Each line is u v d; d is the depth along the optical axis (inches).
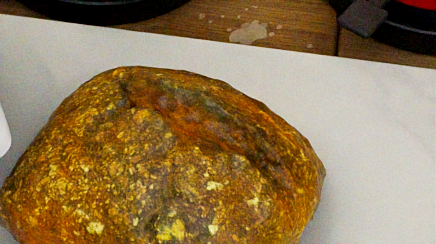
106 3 31.72
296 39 32.16
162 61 30.06
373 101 29.26
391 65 30.10
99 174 23.79
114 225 23.47
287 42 32.08
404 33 31.39
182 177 23.45
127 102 24.63
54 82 29.52
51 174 24.23
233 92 25.71
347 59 30.22
